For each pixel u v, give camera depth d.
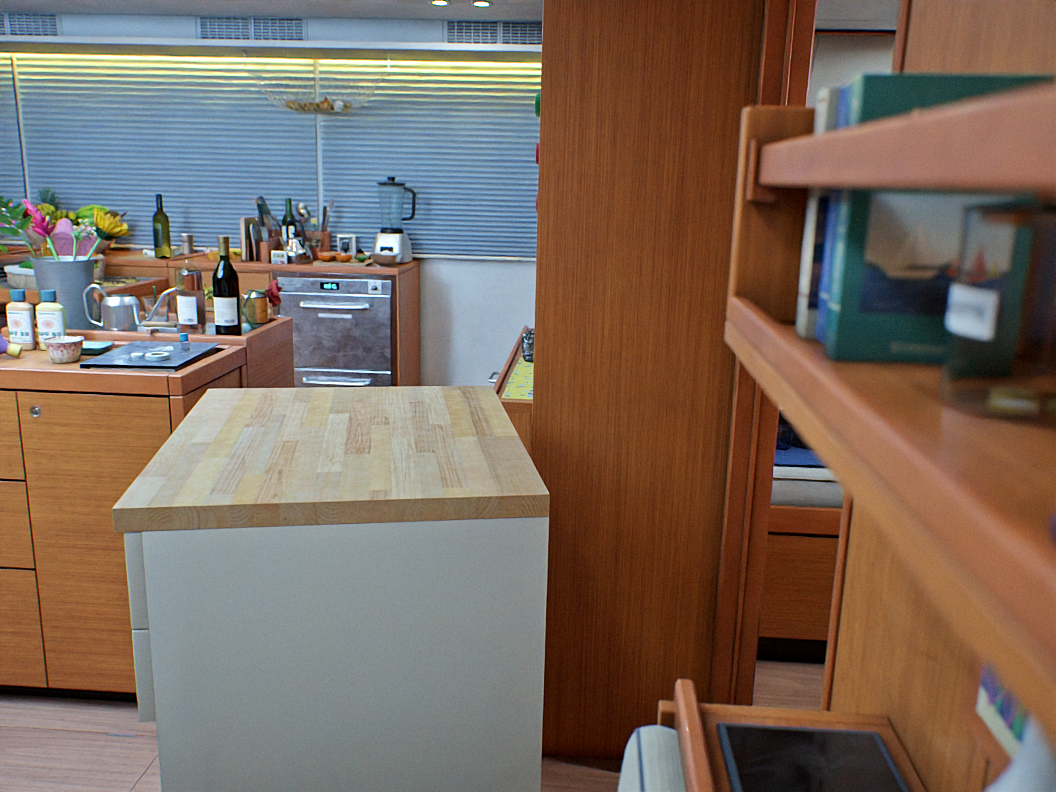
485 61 4.169
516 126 4.334
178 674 1.383
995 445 0.401
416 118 4.360
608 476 2.084
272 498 1.363
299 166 4.449
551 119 1.911
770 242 0.720
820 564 2.615
